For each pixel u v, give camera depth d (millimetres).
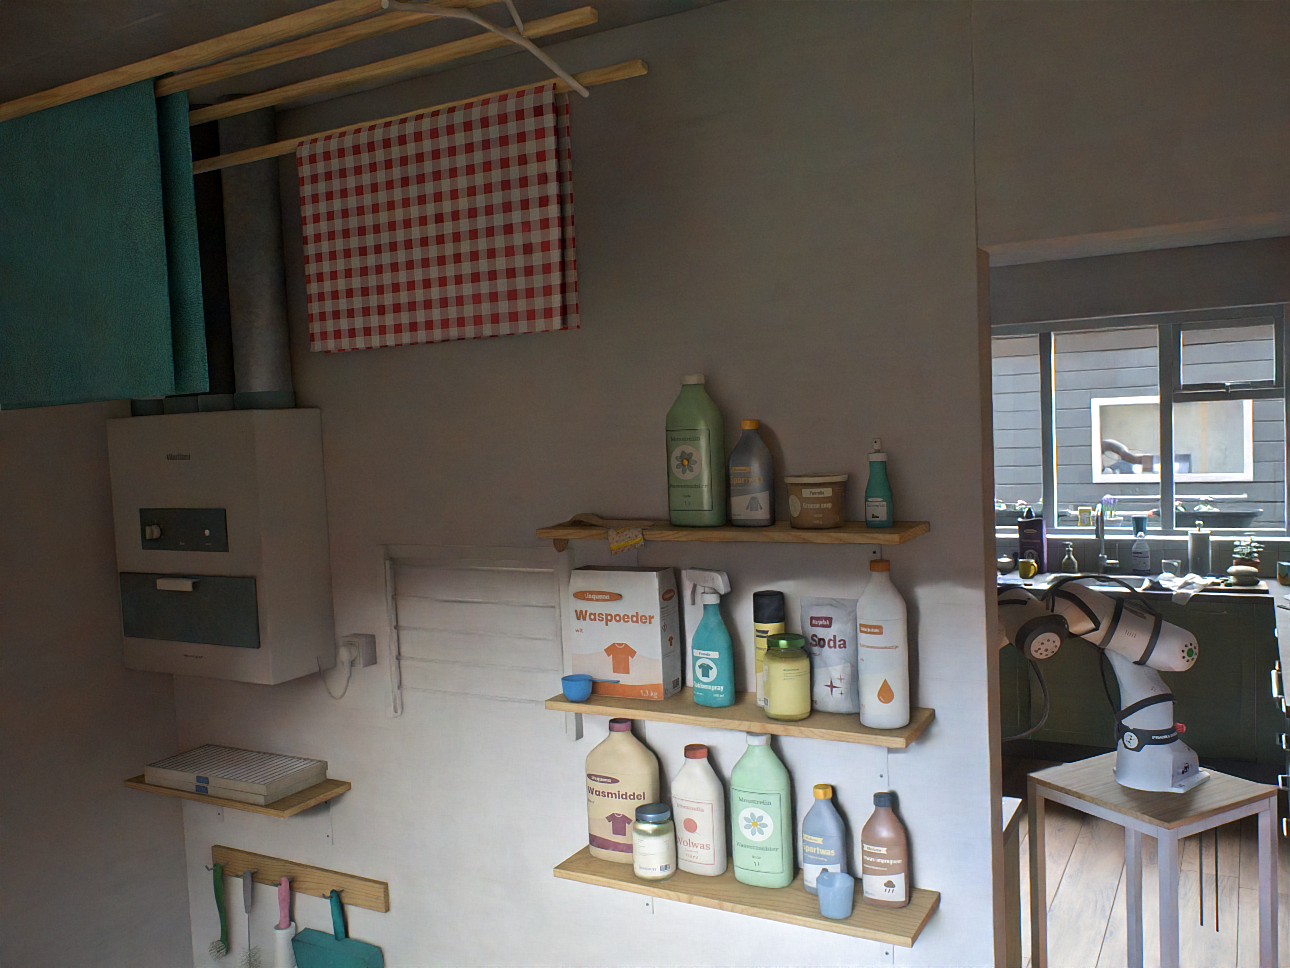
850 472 1951
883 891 1870
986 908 1892
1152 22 1664
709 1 2000
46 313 1615
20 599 2554
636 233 2126
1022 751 5644
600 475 2208
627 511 2184
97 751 2720
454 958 2499
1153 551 5735
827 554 1984
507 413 2309
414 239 1584
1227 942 3654
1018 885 2513
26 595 2566
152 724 2857
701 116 2040
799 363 1983
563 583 2236
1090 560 5891
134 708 2811
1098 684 5379
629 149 2119
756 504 1910
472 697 2385
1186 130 1653
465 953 2482
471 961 2475
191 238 1524
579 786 2292
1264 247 5393
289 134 2554
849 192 1913
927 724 1860
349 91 2433
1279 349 5498
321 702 2645
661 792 2195
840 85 1907
